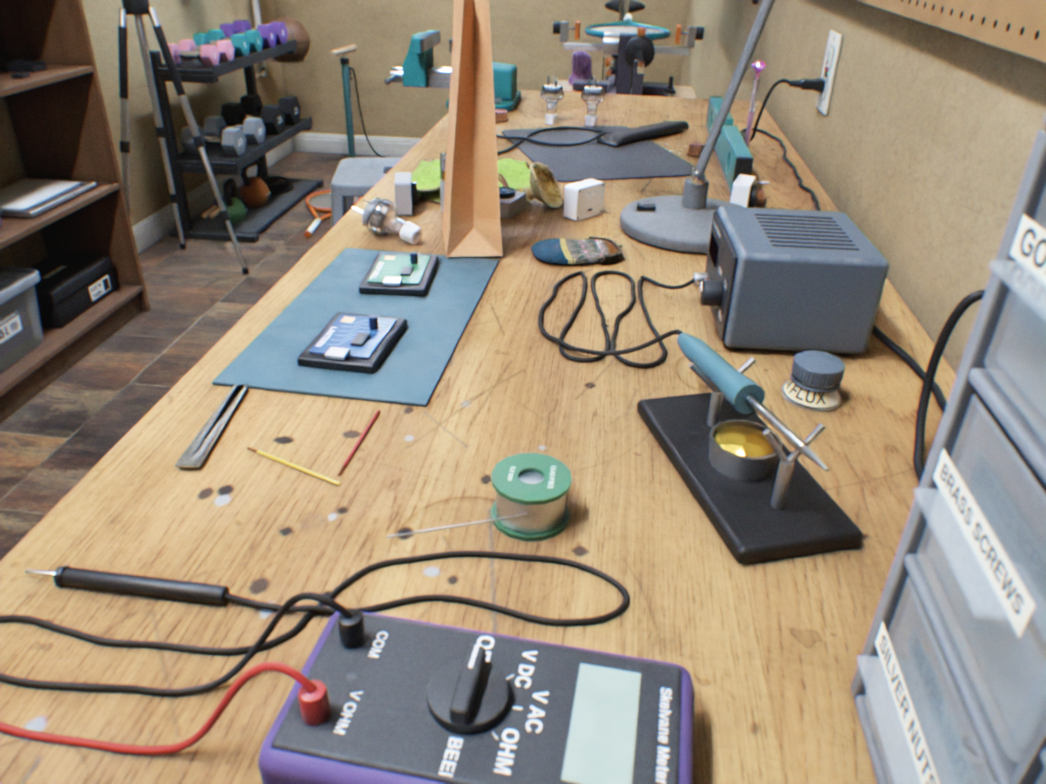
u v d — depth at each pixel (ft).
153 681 1.227
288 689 1.221
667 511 1.617
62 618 1.332
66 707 1.182
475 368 2.117
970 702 0.865
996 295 0.886
